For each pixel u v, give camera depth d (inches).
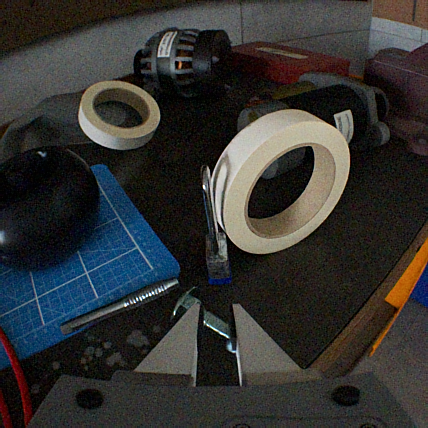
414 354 37.95
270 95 14.78
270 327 8.21
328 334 7.92
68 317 8.26
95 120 14.46
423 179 13.24
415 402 32.32
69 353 7.45
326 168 9.74
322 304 8.68
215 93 19.99
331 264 9.82
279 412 2.23
